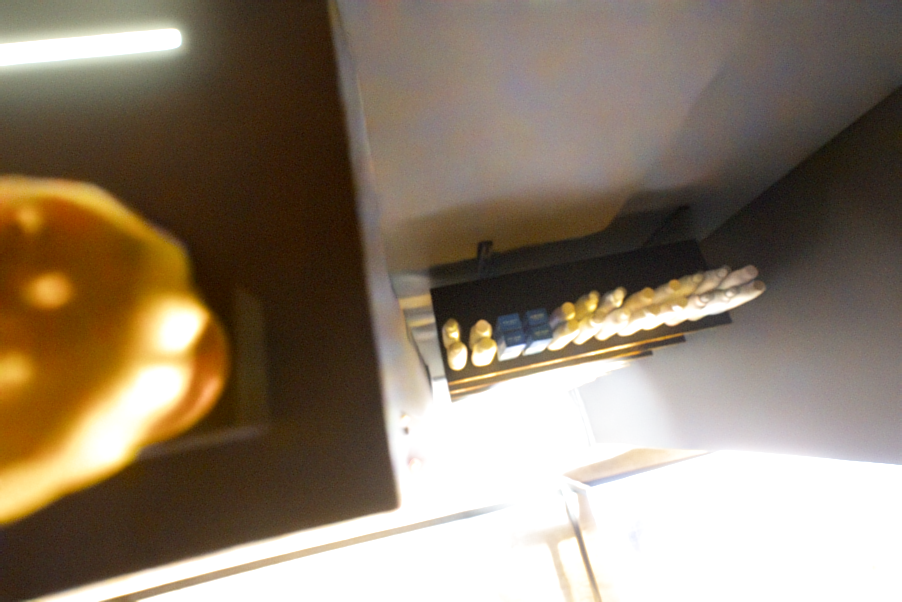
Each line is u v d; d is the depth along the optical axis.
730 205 1.120
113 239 0.133
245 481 0.220
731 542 2.043
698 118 0.719
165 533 0.212
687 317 1.092
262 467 0.223
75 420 0.118
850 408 0.960
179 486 0.219
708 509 2.090
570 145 0.715
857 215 0.866
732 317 1.270
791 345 1.080
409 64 0.496
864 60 0.673
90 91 0.306
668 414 1.754
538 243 1.091
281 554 2.770
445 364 1.124
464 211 0.854
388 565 2.759
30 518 0.213
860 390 0.930
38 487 0.126
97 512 0.215
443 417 3.089
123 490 0.218
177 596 2.686
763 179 1.009
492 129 0.636
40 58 0.292
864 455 0.952
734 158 0.880
